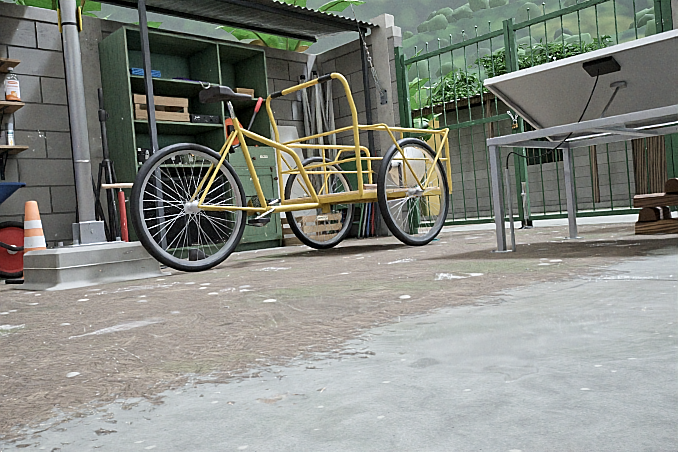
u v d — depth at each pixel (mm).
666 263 1707
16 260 3954
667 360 731
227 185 5089
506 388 675
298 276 2300
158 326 1351
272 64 6075
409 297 1464
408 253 3067
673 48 2274
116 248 2883
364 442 550
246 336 1134
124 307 1775
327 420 619
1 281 3722
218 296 1851
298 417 637
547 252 2412
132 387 818
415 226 5674
